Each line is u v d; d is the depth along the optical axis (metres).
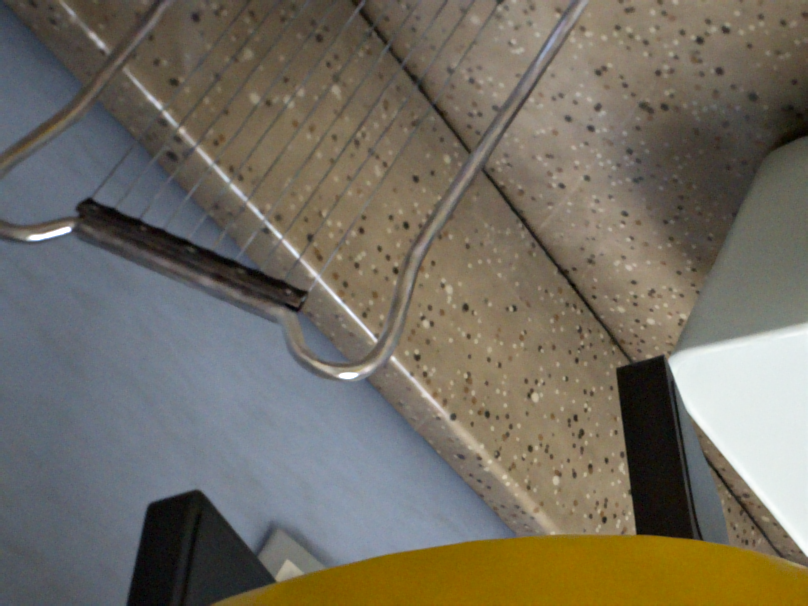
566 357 0.399
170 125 0.299
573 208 0.378
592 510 0.405
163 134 0.302
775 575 0.080
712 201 0.356
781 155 0.322
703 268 0.379
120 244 0.244
